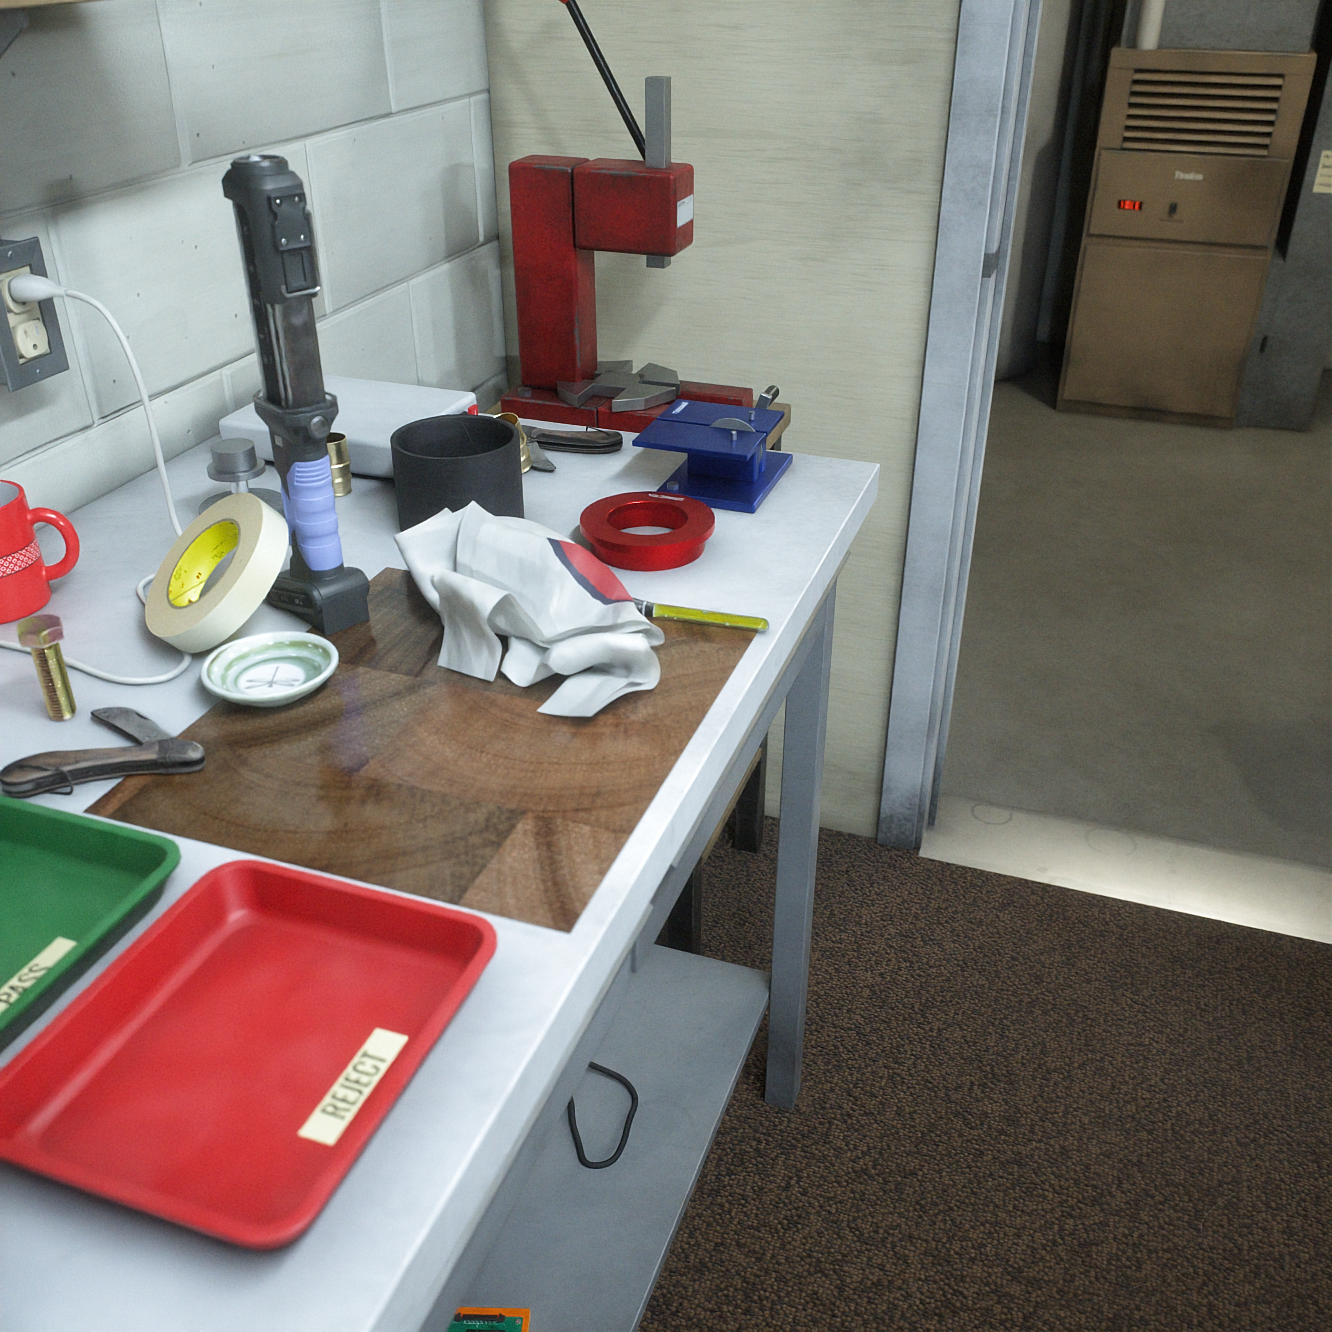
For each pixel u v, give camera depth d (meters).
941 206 1.719
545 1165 1.436
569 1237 1.358
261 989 0.689
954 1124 1.731
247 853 0.791
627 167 1.592
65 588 1.098
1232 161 3.670
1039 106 3.998
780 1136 1.714
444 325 1.857
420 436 1.210
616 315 1.960
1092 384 4.089
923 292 1.791
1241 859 2.207
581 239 1.636
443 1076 0.642
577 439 1.364
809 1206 1.622
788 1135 1.715
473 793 0.845
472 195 1.869
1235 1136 1.714
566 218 1.635
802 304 1.856
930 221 1.744
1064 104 4.076
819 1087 1.785
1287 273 3.818
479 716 0.925
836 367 1.883
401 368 1.767
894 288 1.802
